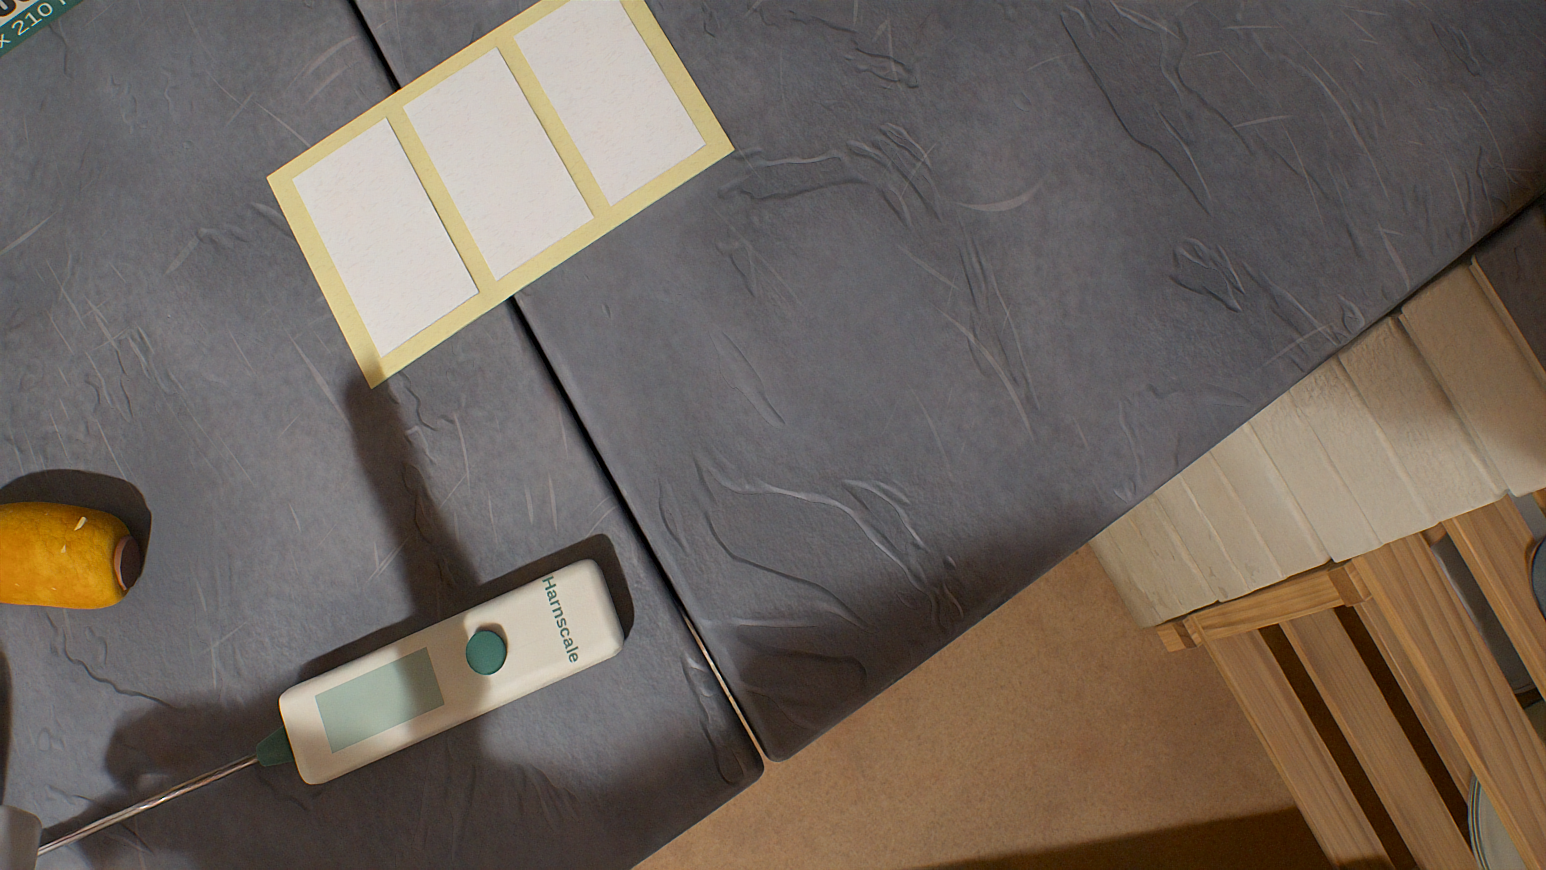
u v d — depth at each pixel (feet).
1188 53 1.586
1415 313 2.157
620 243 1.532
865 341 1.512
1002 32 1.588
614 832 1.406
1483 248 1.677
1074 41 1.587
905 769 4.244
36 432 1.485
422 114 1.555
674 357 1.507
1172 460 1.488
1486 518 2.842
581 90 1.561
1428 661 2.780
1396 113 1.575
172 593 1.450
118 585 1.404
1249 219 1.545
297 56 1.577
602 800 1.412
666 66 1.572
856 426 1.493
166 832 1.399
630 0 1.588
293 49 1.579
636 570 1.460
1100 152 1.559
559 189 1.537
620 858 1.401
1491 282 1.691
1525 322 1.662
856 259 1.530
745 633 1.448
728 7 1.592
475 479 1.478
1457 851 3.806
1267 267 1.533
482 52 1.574
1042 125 1.565
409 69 1.574
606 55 1.570
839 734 4.264
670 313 1.516
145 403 1.492
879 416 1.495
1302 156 1.562
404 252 1.521
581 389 1.499
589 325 1.513
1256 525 3.115
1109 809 4.220
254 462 1.480
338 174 1.540
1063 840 4.201
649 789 1.415
